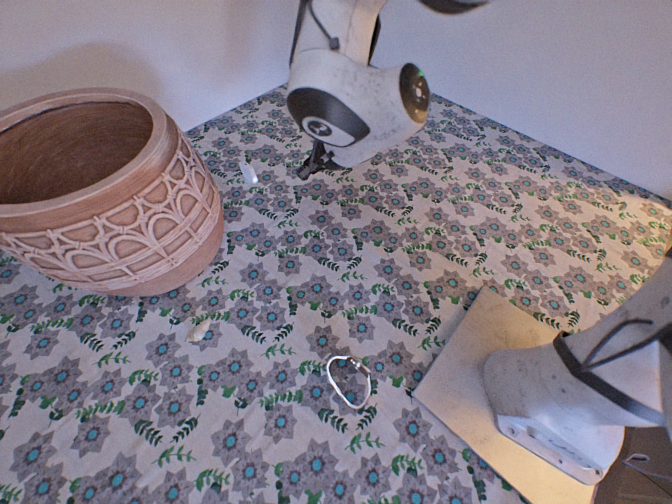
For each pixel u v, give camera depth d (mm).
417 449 460
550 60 777
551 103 837
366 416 483
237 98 953
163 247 467
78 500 412
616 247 698
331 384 508
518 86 866
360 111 325
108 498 415
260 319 568
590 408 325
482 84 931
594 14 670
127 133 571
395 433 471
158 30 689
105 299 580
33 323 548
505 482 441
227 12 779
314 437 464
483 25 829
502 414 460
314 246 669
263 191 759
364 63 333
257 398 492
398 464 448
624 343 300
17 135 464
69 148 541
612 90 732
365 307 590
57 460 436
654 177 785
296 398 494
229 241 668
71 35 587
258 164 816
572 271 656
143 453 445
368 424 477
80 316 559
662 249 700
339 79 302
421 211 740
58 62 595
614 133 783
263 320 567
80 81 638
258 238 675
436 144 895
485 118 984
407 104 314
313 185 778
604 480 449
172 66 756
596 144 826
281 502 419
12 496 412
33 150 495
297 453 452
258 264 637
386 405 493
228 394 494
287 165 818
